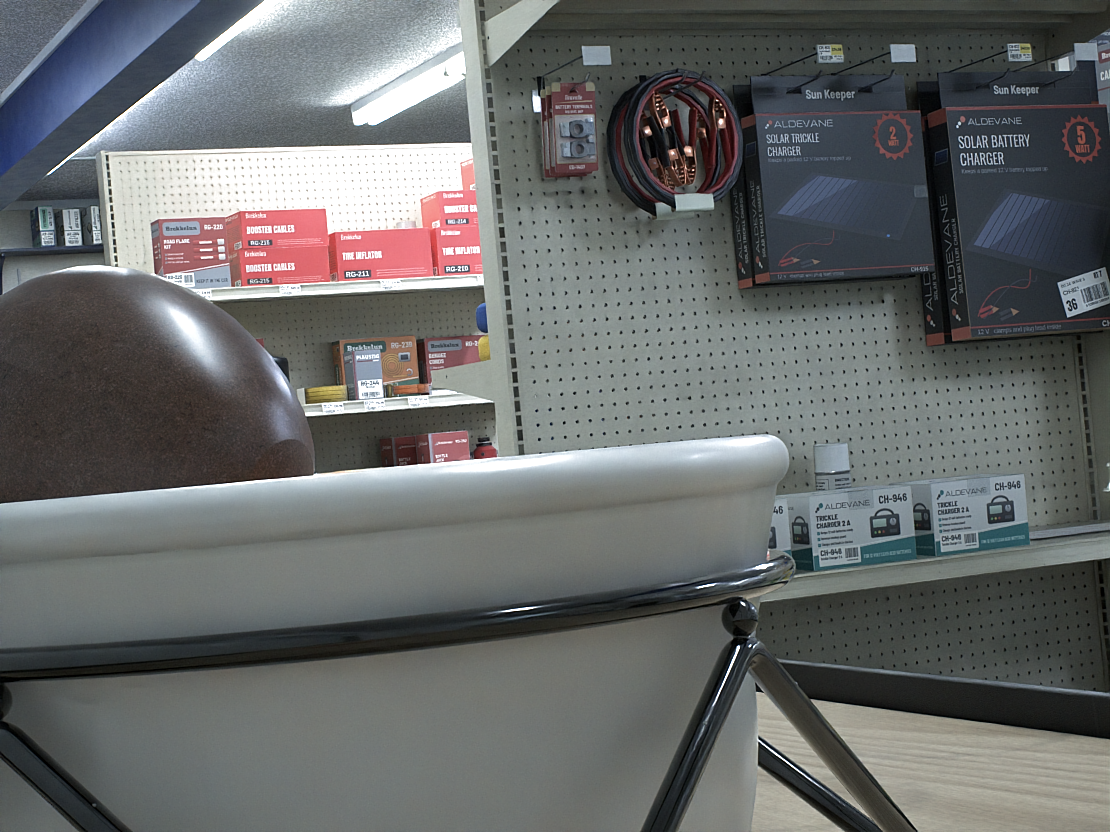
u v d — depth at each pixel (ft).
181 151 21.518
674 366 12.711
